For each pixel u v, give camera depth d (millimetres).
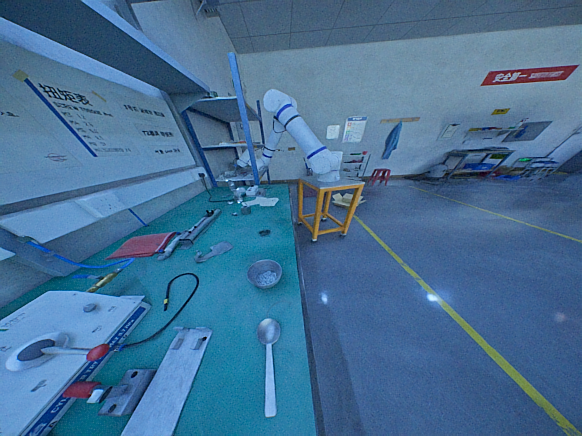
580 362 653
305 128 921
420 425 530
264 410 185
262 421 178
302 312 293
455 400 576
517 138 3255
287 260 424
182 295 338
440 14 1890
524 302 895
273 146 1256
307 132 926
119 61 513
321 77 2642
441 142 3352
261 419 179
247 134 1051
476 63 2493
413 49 2397
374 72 2587
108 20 345
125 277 396
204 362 230
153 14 816
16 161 356
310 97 2838
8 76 352
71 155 449
